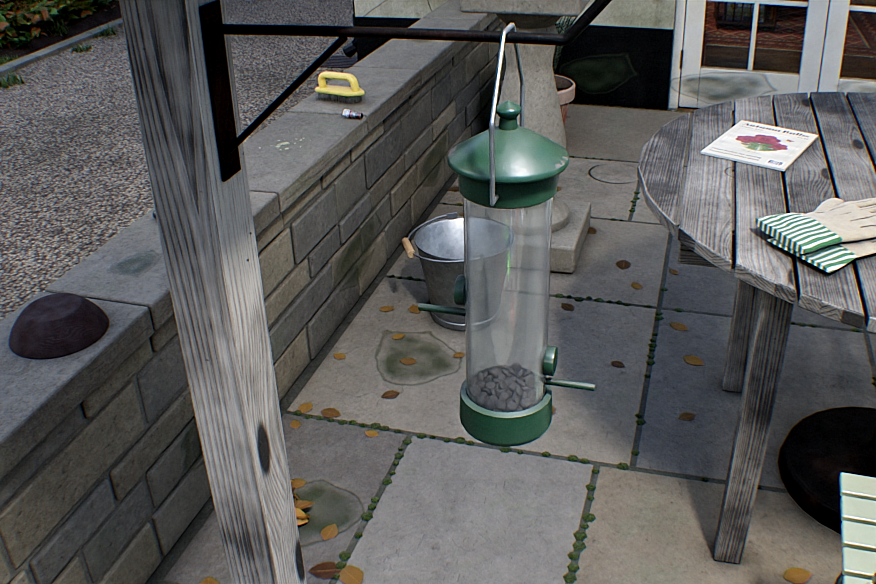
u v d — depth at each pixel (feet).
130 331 5.089
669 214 4.893
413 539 6.013
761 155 5.613
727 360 7.230
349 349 8.165
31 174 11.651
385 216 9.457
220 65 2.227
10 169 11.872
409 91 9.436
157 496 5.708
